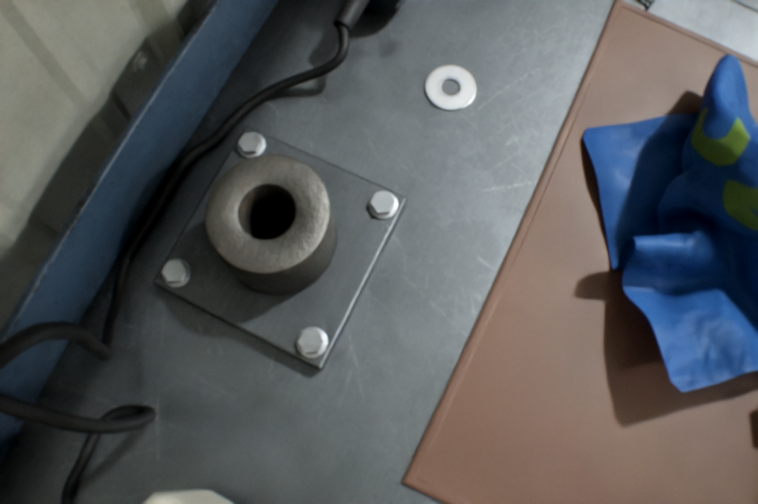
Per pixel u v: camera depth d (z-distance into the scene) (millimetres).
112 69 439
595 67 488
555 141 471
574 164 463
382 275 443
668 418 408
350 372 424
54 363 423
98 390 422
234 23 462
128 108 477
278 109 483
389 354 427
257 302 426
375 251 436
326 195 395
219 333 433
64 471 405
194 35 422
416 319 434
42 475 404
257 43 501
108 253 434
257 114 482
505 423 410
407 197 460
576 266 441
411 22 504
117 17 419
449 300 437
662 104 477
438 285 440
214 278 432
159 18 445
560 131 471
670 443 403
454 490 398
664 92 481
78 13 383
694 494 393
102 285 444
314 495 400
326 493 401
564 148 467
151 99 408
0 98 352
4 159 376
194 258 436
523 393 416
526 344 425
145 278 445
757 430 404
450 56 494
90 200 390
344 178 452
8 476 404
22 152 389
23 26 342
